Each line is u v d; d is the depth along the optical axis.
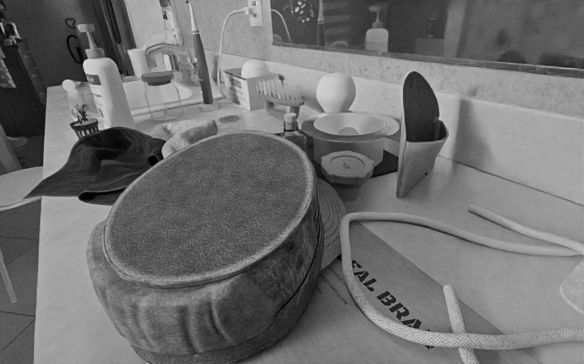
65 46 4.684
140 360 0.235
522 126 0.403
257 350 0.225
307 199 0.227
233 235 0.212
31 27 4.403
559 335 0.227
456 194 0.414
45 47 4.563
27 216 2.032
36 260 1.652
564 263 0.299
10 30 3.489
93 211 0.420
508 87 0.419
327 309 0.261
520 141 0.410
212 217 0.228
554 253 0.304
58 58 4.690
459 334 0.217
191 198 0.249
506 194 0.409
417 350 0.227
